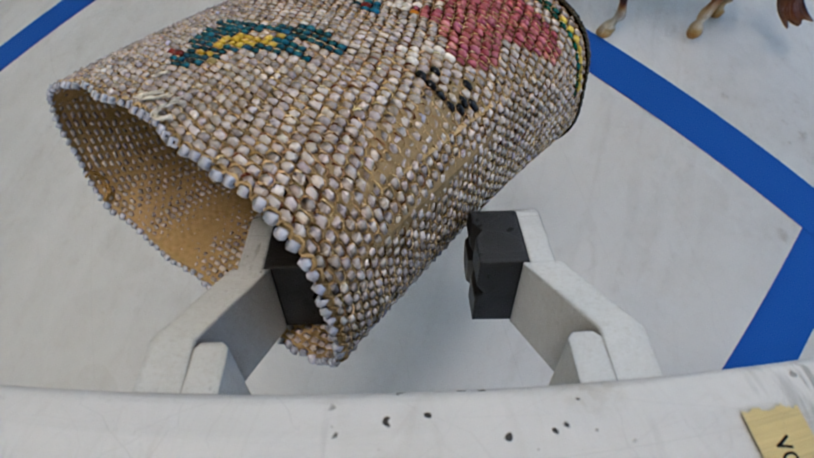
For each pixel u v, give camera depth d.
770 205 0.279
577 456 0.054
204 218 0.133
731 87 0.319
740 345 0.244
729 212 0.278
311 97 0.081
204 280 0.118
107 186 0.128
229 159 0.069
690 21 0.347
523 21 0.108
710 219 0.277
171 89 0.082
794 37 0.341
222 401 0.060
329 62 0.087
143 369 0.071
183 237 0.128
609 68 0.327
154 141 0.138
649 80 0.322
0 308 0.269
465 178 0.097
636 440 0.055
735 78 0.323
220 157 0.069
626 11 0.324
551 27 0.112
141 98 0.079
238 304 0.083
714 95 0.316
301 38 0.095
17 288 0.274
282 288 0.093
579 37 0.118
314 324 0.105
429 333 0.256
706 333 0.249
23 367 0.253
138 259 0.279
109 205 0.129
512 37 0.105
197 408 0.059
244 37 0.097
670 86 0.319
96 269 0.278
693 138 0.301
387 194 0.078
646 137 0.302
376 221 0.077
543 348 0.094
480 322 0.257
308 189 0.070
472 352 0.251
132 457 0.053
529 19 0.109
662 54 0.333
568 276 0.087
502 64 0.100
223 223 0.132
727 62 0.329
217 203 0.138
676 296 0.258
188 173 0.142
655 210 0.280
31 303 0.270
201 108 0.077
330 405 0.060
